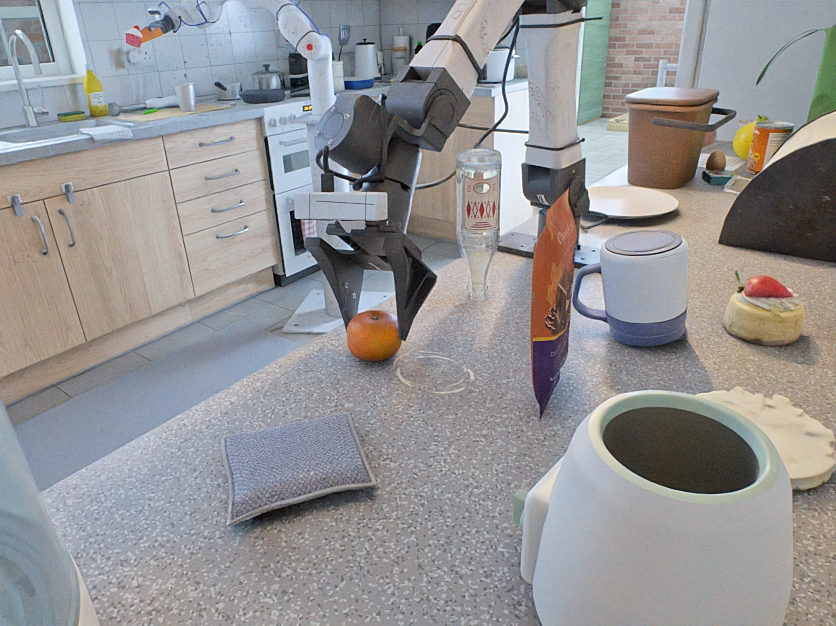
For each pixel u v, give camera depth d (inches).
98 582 16.04
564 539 12.64
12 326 83.43
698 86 66.68
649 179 49.24
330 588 15.64
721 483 13.51
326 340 27.84
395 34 156.79
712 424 13.35
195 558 16.68
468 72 25.84
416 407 22.81
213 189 104.11
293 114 112.83
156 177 95.23
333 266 25.21
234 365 95.81
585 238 39.04
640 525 11.08
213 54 122.56
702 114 47.44
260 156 110.37
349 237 26.16
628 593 11.44
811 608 14.55
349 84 127.29
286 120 110.23
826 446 19.03
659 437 14.15
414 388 23.98
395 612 14.94
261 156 110.55
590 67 279.30
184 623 14.85
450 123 25.57
